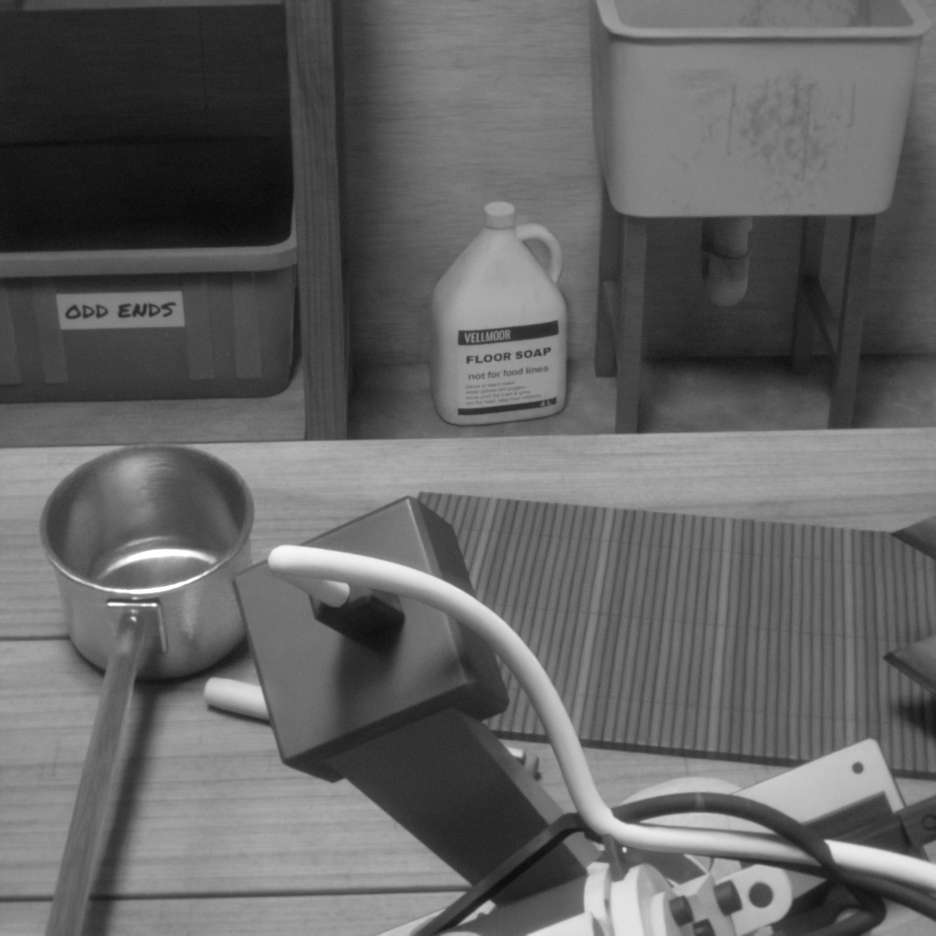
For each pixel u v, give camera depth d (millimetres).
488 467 913
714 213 2268
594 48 2371
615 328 2495
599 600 819
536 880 424
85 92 2480
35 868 691
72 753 743
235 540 813
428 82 2495
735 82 2171
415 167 2559
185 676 783
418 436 2560
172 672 774
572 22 2460
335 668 374
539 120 2531
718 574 834
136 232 2422
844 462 917
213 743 749
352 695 371
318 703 373
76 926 625
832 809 488
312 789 727
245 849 700
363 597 357
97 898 681
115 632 751
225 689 758
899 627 803
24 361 2205
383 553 378
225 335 2197
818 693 767
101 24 2432
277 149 2377
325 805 720
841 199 2264
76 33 2437
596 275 2658
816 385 2672
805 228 2585
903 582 829
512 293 2498
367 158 2549
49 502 774
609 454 922
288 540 863
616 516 871
